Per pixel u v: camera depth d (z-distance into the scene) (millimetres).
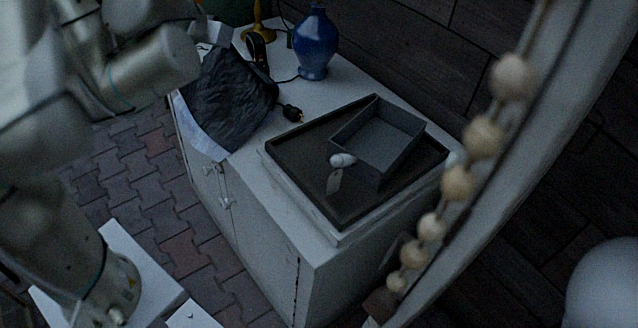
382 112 817
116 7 449
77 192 1537
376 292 541
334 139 709
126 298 511
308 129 791
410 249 418
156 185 1605
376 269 1079
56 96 250
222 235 1453
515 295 917
